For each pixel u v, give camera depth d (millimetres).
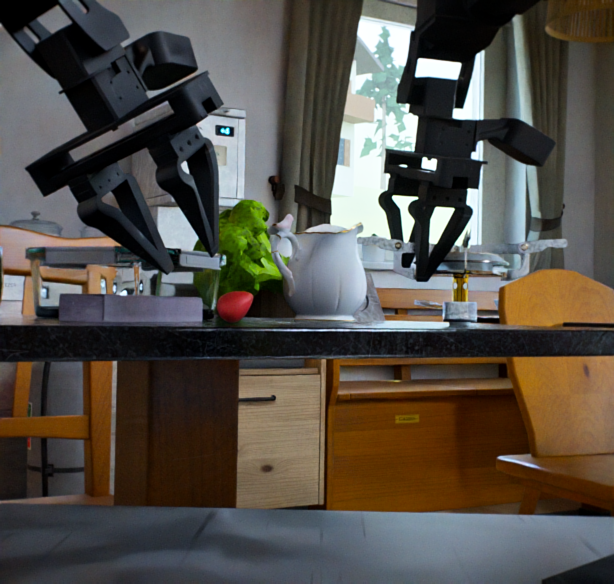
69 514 663
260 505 3268
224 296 720
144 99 699
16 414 1567
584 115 4889
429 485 3793
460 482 3869
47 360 591
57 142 3568
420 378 4372
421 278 892
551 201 4637
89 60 662
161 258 721
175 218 3449
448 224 881
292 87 3960
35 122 3529
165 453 951
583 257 4877
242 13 3946
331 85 4005
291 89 3962
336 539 605
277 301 3668
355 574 525
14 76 3493
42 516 655
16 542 582
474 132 893
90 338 603
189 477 963
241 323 812
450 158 826
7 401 2859
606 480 1851
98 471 1605
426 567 543
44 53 664
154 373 946
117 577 511
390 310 4294
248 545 586
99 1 3651
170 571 525
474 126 891
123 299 756
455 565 548
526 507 2097
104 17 663
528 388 2148
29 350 585
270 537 607
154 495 945
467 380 4322
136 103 690
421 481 3774
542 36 4579
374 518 669
